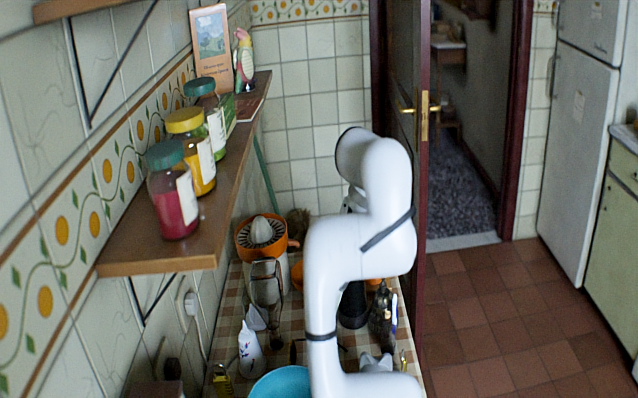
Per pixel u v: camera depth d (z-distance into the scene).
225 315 1.154
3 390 0.319
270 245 1.112
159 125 0.821
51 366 0.408
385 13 2.057
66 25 0.476
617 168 1.832
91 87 0.547
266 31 2.063
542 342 2.042
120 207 0.630
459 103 3.932
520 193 2.622
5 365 0.328
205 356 0.940
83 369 0.475
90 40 0.542
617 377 1.805
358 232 0.595
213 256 0.550
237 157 0.791
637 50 1.737
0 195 0.345
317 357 0.585
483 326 2.170
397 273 0.615
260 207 2.059
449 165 3.661
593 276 2.086
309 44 2.119
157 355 0.718
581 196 2.129
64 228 0.464
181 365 0.840
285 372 0.855
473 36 3.392
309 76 2.183
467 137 3.778
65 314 0.449
